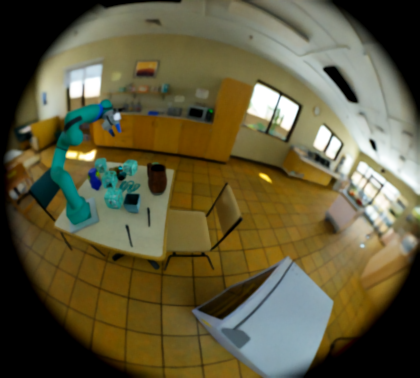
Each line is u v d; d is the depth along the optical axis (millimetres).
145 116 2047
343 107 1911
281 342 147
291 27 590
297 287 348
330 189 4438
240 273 1111
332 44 491
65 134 252
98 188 602
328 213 2189
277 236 1659
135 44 1283
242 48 1735
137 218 575
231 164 3223
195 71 2070
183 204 1742
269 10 460
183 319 593
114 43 1059
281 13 442
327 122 2989
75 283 384
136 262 898
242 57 1907
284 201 2499
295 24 523
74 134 272
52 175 231
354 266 1148
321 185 4471
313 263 1282
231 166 3132
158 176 678
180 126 2345
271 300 305
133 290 660
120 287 622
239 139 3262
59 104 1310
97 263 674
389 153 1396
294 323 205
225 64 2019
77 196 355
